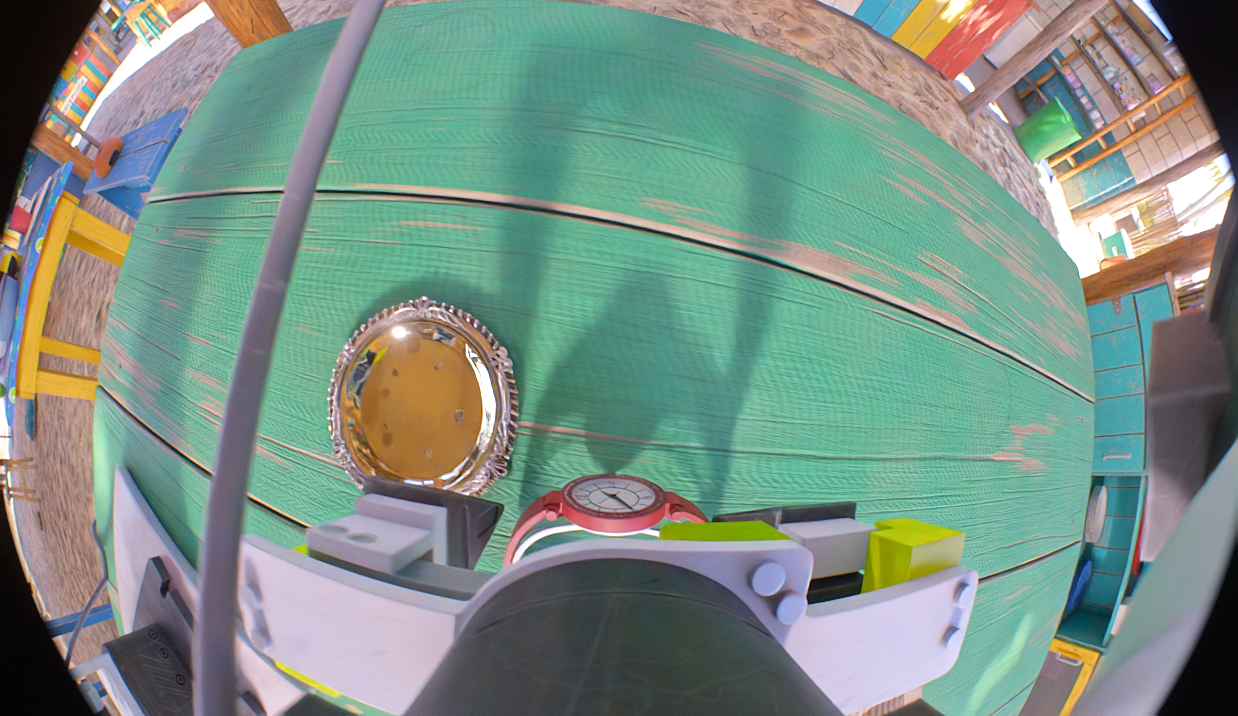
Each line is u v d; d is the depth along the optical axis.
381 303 0.150
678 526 0.066
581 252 0.164
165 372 0.122
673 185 0.174
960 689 0.151
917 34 1.250
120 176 0.357
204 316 0.133
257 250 0.143
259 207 0.146
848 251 0.182
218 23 0.942
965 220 0.207
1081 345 0.227
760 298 0.171
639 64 0.187
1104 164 1.068
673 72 0.188
